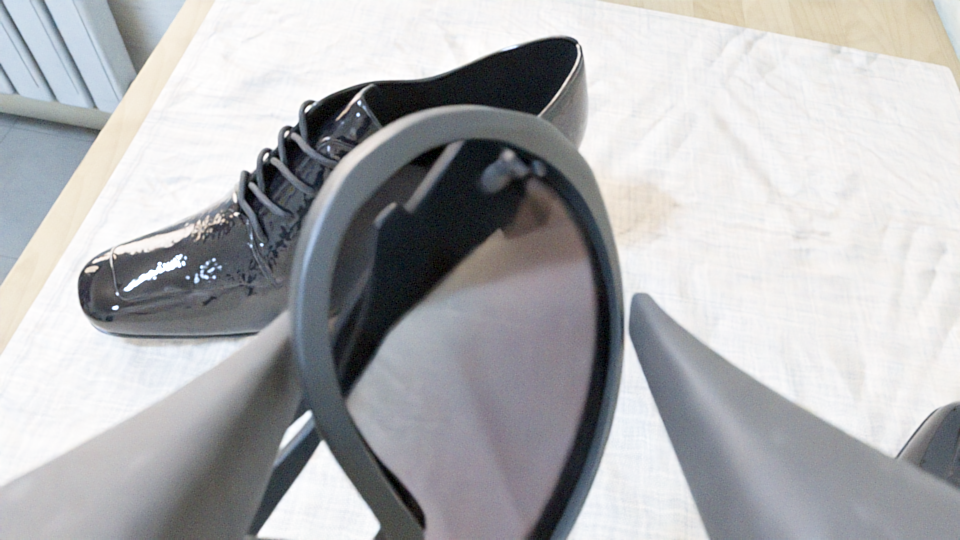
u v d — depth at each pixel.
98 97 1.274
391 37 0.461
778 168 0.434
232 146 0.390
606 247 0.119
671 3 0.526
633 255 0.379
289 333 0.100
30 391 0.297
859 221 0.416
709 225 0.399
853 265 0.395
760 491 0.067
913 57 0.524
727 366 0.089
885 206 0.426
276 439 0.091
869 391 0.348
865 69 0.506
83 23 1.128
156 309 0.297
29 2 1.104
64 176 1.427
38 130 1.488
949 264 0.404
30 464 0.280
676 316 0.359
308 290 0.092
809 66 0.500
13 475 0.277
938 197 0.436
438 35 0.468
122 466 0.067
